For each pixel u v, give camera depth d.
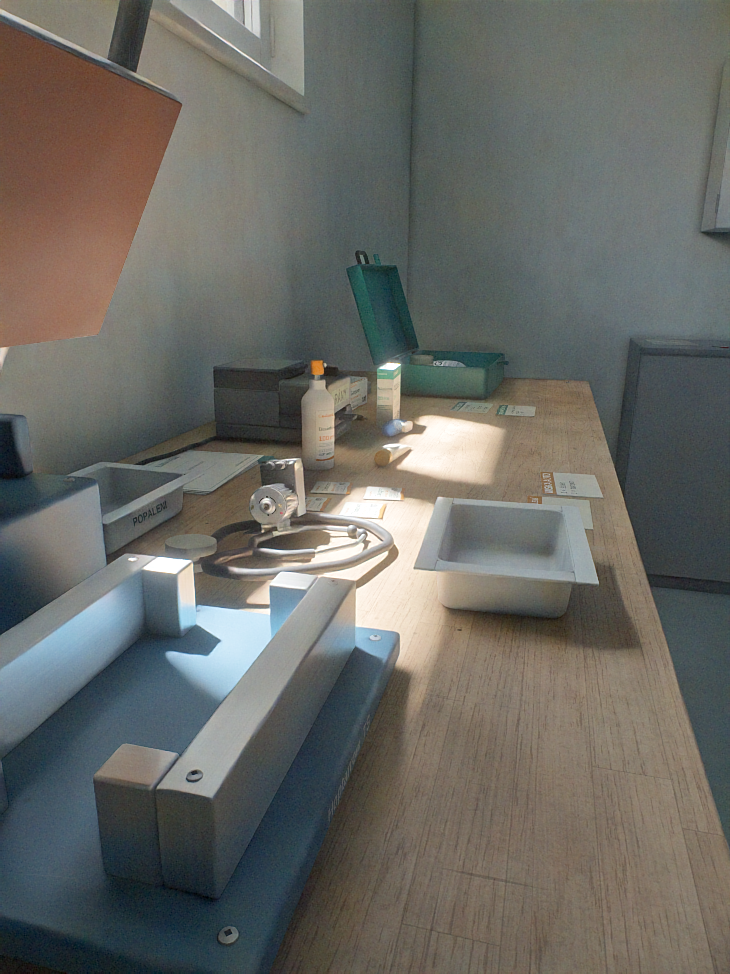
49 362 0.895
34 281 0.365
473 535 0.716
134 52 0.392
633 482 2.600
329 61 1.829
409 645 0.530
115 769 0.285
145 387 1.115
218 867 0.280
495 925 0.304
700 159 2.636
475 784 0.387
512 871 0.331
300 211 1.714
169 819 0.277
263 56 1.563
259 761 0.314
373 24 2.197
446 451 1.103
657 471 2.568
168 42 1.098
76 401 0.953
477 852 0.342
